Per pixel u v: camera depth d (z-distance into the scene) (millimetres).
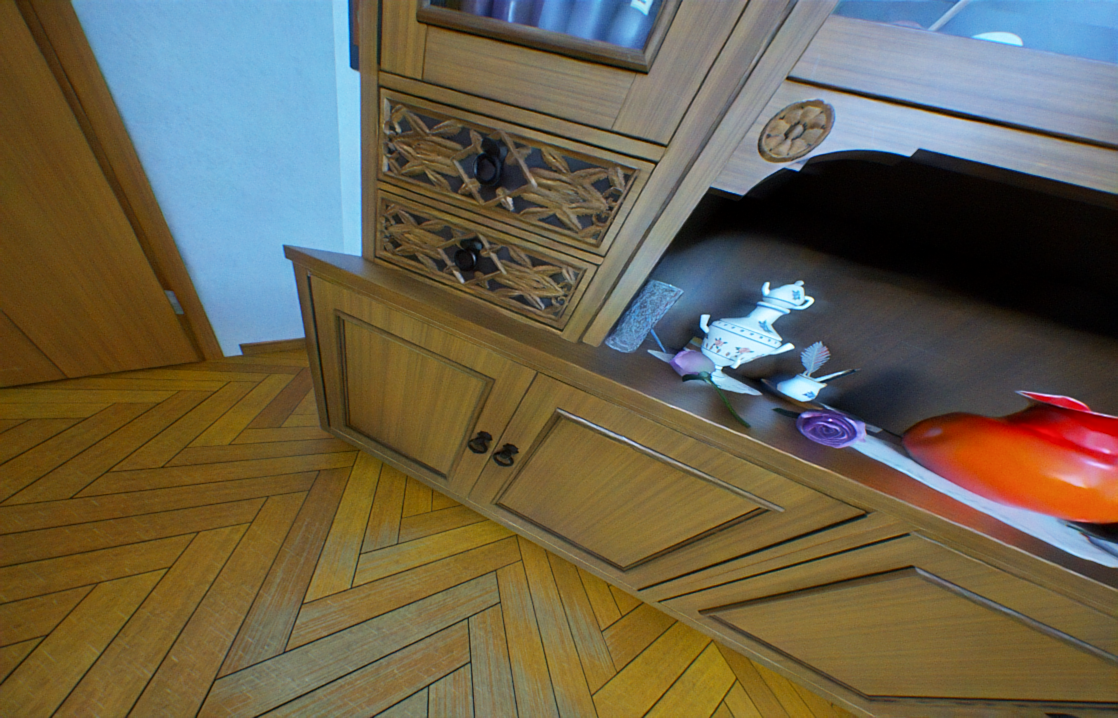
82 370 566
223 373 719
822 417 311
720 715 417
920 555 263
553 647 426
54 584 326
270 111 571
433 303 323
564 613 473
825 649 383
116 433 501
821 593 324
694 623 469
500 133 279
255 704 298
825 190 381
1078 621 242
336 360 449
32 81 373
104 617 317
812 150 235
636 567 437
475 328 306
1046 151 198
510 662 395
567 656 421
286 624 358
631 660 444
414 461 522
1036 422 306
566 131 263
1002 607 257
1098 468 259
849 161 313
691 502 332
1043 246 338
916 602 292
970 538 233
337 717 307
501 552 532
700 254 535
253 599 368
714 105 221
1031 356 448
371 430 530
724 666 479
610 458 343
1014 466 290
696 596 428
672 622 518
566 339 376
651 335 648
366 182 362
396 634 382
